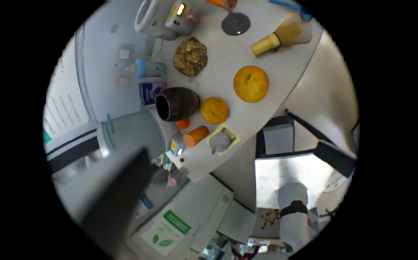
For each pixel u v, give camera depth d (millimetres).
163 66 270
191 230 775
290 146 524
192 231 766
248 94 135
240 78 132
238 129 204
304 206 111
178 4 76
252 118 175
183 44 162
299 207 120
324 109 369
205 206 1136
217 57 164
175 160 486
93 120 231
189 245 578
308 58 59
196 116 267
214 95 208
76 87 102
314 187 145
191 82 231
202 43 156
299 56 70
